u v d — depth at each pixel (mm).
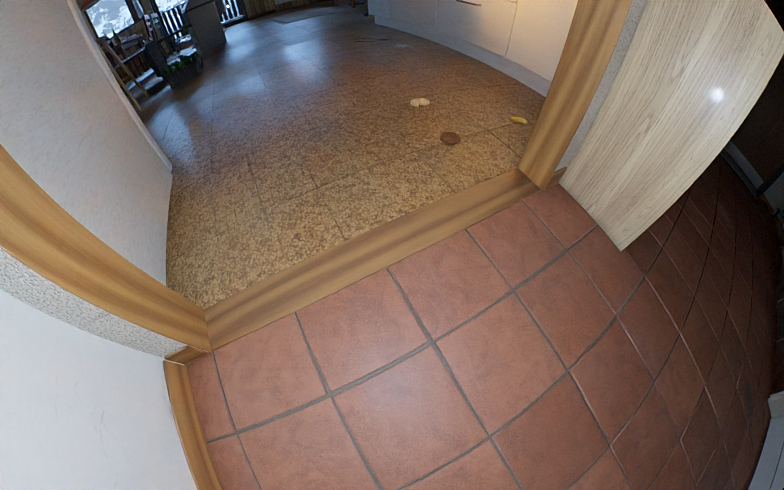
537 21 675
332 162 689
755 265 423
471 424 367
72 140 230
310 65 1157
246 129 833
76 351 177
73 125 229
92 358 202
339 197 620
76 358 173
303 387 409
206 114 973
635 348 394
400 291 500
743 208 628
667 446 256
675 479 201
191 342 383
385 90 918
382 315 472
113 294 232
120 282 255
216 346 443
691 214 583
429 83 953
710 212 592
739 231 533
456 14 1002
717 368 299
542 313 454
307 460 344
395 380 413
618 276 480
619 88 330
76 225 186
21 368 82
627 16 187
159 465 216
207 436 353
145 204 483
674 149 278
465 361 423
